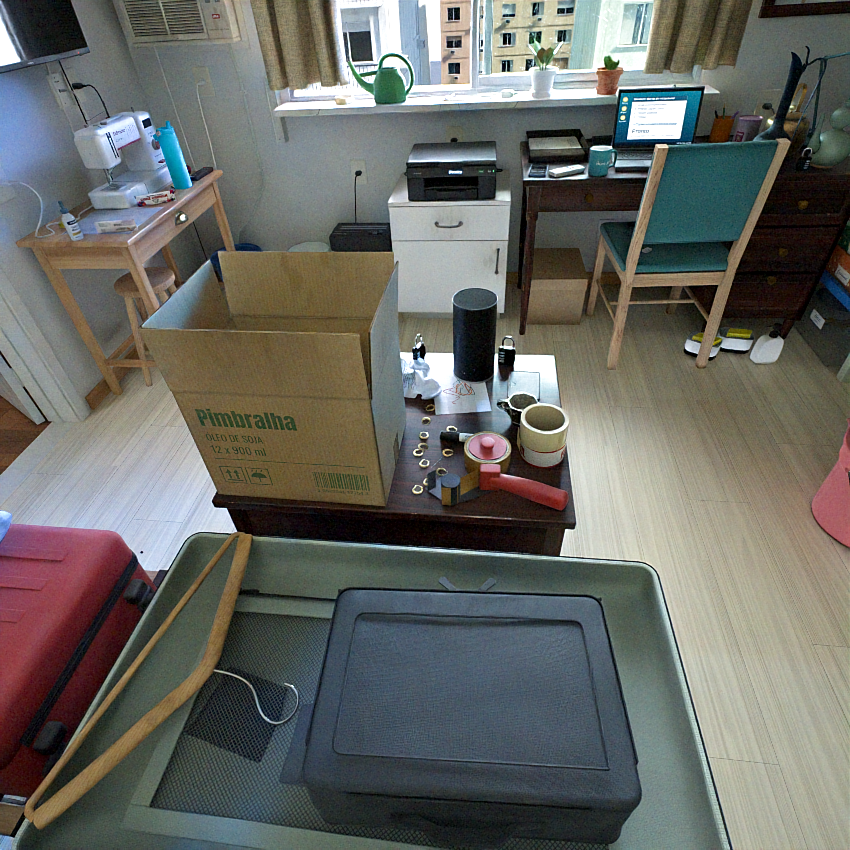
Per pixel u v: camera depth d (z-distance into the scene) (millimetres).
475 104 2346
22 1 1847
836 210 2087
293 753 678
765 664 1381
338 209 2910
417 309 2733
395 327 989
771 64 2271
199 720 716
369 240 2730
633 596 831
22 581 839
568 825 551
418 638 641
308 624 826
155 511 1896
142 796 637
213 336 776
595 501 1820
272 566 909
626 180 2074
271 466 966
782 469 1882
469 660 615
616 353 2331
